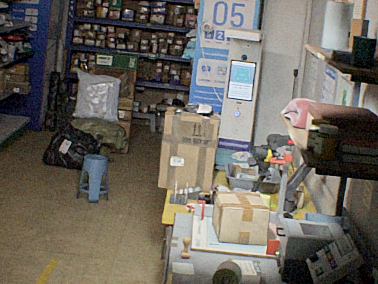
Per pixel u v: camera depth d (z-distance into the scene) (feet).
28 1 28.134
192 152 13.767
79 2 30.496
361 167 7.764
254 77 16.663
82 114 26.613
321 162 7.791
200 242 9.879
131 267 16.510
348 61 8.241
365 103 10.834
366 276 9.044
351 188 11.149
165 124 13.698
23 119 28.239
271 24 18.032
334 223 9.450
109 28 30.720
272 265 9.422
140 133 30.955
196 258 9.389
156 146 28.891
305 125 9.567
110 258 16.891
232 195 10.442
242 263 9.375
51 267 15.907
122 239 18.235
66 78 29.870
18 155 25.082
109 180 23.367
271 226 10.888
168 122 13.684
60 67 30.426
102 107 26.650
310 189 14.939
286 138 12.878
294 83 17.927
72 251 17.021
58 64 30.414
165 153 13.786
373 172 7.760
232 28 15.965
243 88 16.741
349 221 10.432
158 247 17.978
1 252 16.362
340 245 8.422
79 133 24.478
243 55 16.618
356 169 7.758
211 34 17.044
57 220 19.028
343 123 8.384
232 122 16.928
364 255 9.296
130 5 31.991
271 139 12.826
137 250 17.609
